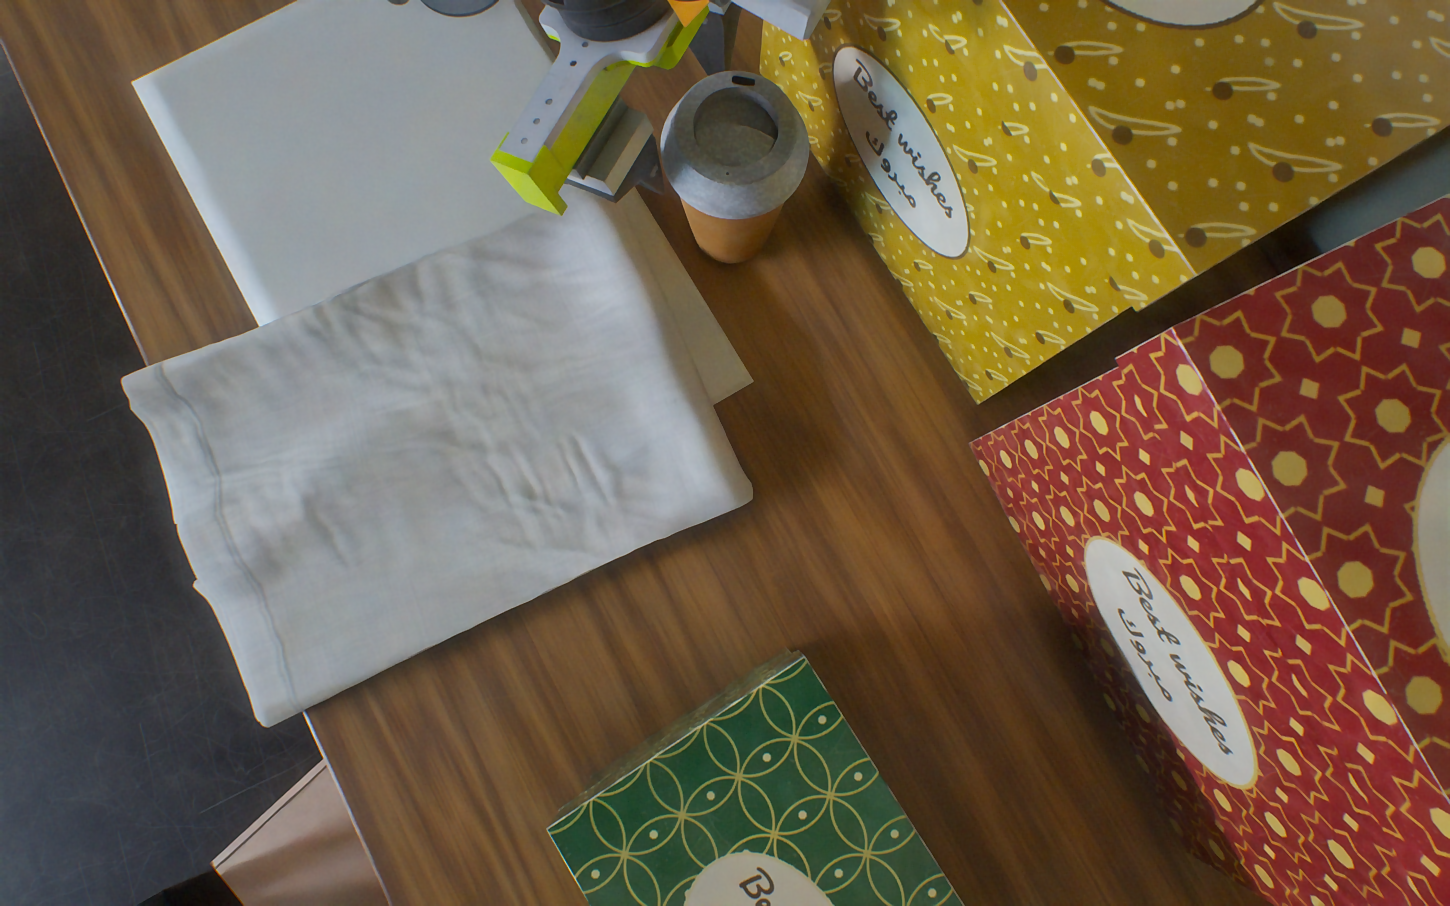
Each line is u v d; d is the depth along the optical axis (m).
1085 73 0.288
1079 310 0.357
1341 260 0.278
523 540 0.488
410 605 0.480
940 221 0.429
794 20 0.285
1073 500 0.408
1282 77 0.289
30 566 1.366
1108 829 0.476
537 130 0.340
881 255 0.528
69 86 0.541
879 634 0.492
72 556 1.370
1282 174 0.283
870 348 0.521
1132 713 0.458
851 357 0.519
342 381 0.502
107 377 1.420
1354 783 0.296
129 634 1.351
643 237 0.530
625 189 0.386
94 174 0.531
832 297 0.526
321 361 0.503
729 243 0.481
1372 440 0.268
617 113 0.369
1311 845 0.342
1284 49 0.291
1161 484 0.327
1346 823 0.312
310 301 0.519
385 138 0.538
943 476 0.508
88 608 1.356
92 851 1.296
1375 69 0.290
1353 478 0.266
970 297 0.445
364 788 0.473
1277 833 0.365
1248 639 0.318
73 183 0.530
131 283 0.519
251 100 0.540
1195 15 0.293
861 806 0.380
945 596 0.496
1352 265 0.278
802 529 0.501
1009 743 0.483
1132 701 0.450
